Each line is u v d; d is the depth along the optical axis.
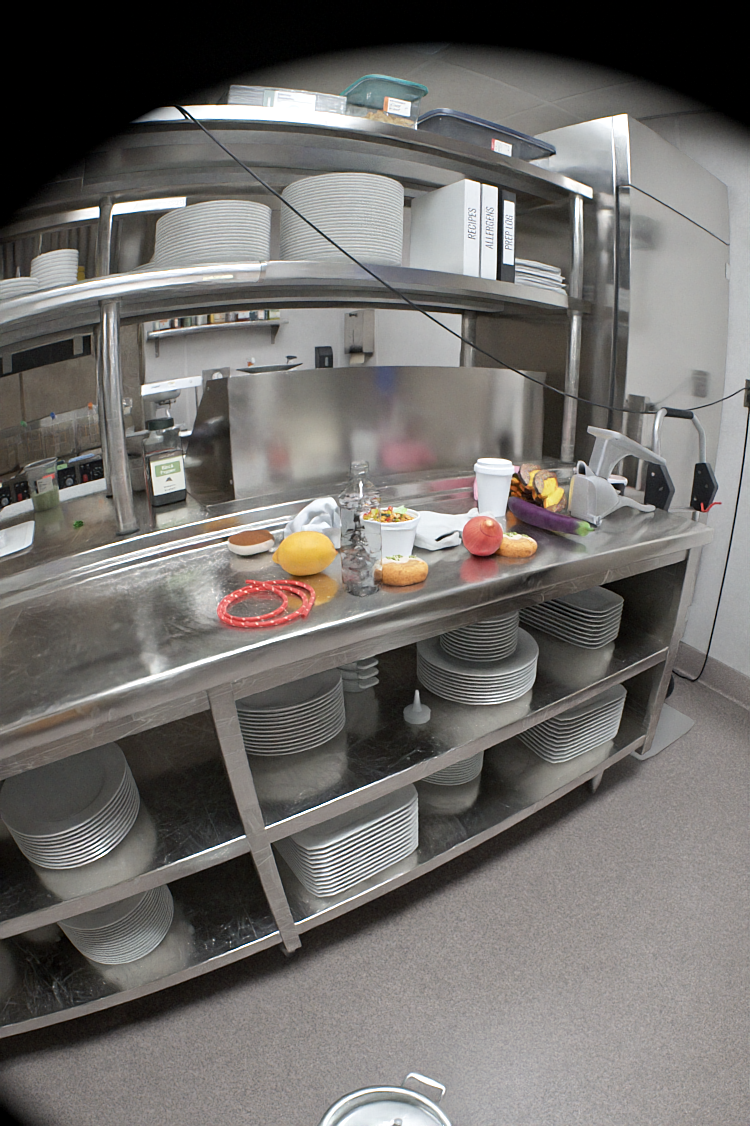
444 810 1.303
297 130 0.756
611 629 1.399
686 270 1.337
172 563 0.947
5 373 0.979
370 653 0.829
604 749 1.505
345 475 1.290
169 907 0.954
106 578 0.894
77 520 1.112
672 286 1.335
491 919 1.277
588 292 1.364
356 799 0.944
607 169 1.083
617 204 1.140
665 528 1.206
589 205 1.202
